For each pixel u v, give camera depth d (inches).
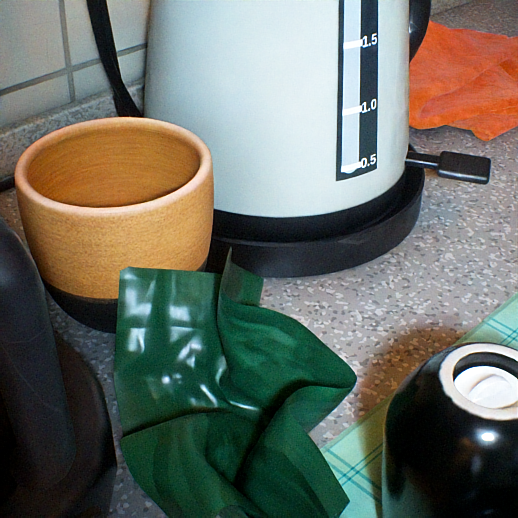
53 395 8.38
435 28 25.50
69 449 8.90
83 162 16.00
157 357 13.74
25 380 8.08
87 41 20.94
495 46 25.80
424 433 9.54
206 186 14.15
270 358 12.90
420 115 22.52
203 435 11.79
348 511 12.34
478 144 22.25
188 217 13.87
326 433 13.72
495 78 24.25
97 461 11.33
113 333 15.33
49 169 15.44
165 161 16.07
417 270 17.49
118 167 16.33
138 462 11.58
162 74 16.42
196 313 13.91
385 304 16.54
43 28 19.84
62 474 9.09
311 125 15.79
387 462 10.26
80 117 21.33
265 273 17.02
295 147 15.96
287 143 15.91
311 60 15.15
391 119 16.85
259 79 15.31
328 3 14.69
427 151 21.85
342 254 17.06
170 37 15.79
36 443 8.60
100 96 21.66
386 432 10.21
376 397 14.41
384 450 10.38
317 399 11.99
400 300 16.65
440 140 22.39
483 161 18.17
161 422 13.33
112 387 14.53
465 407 9.33
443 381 9.67
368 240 17.22
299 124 15.74
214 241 16.84
